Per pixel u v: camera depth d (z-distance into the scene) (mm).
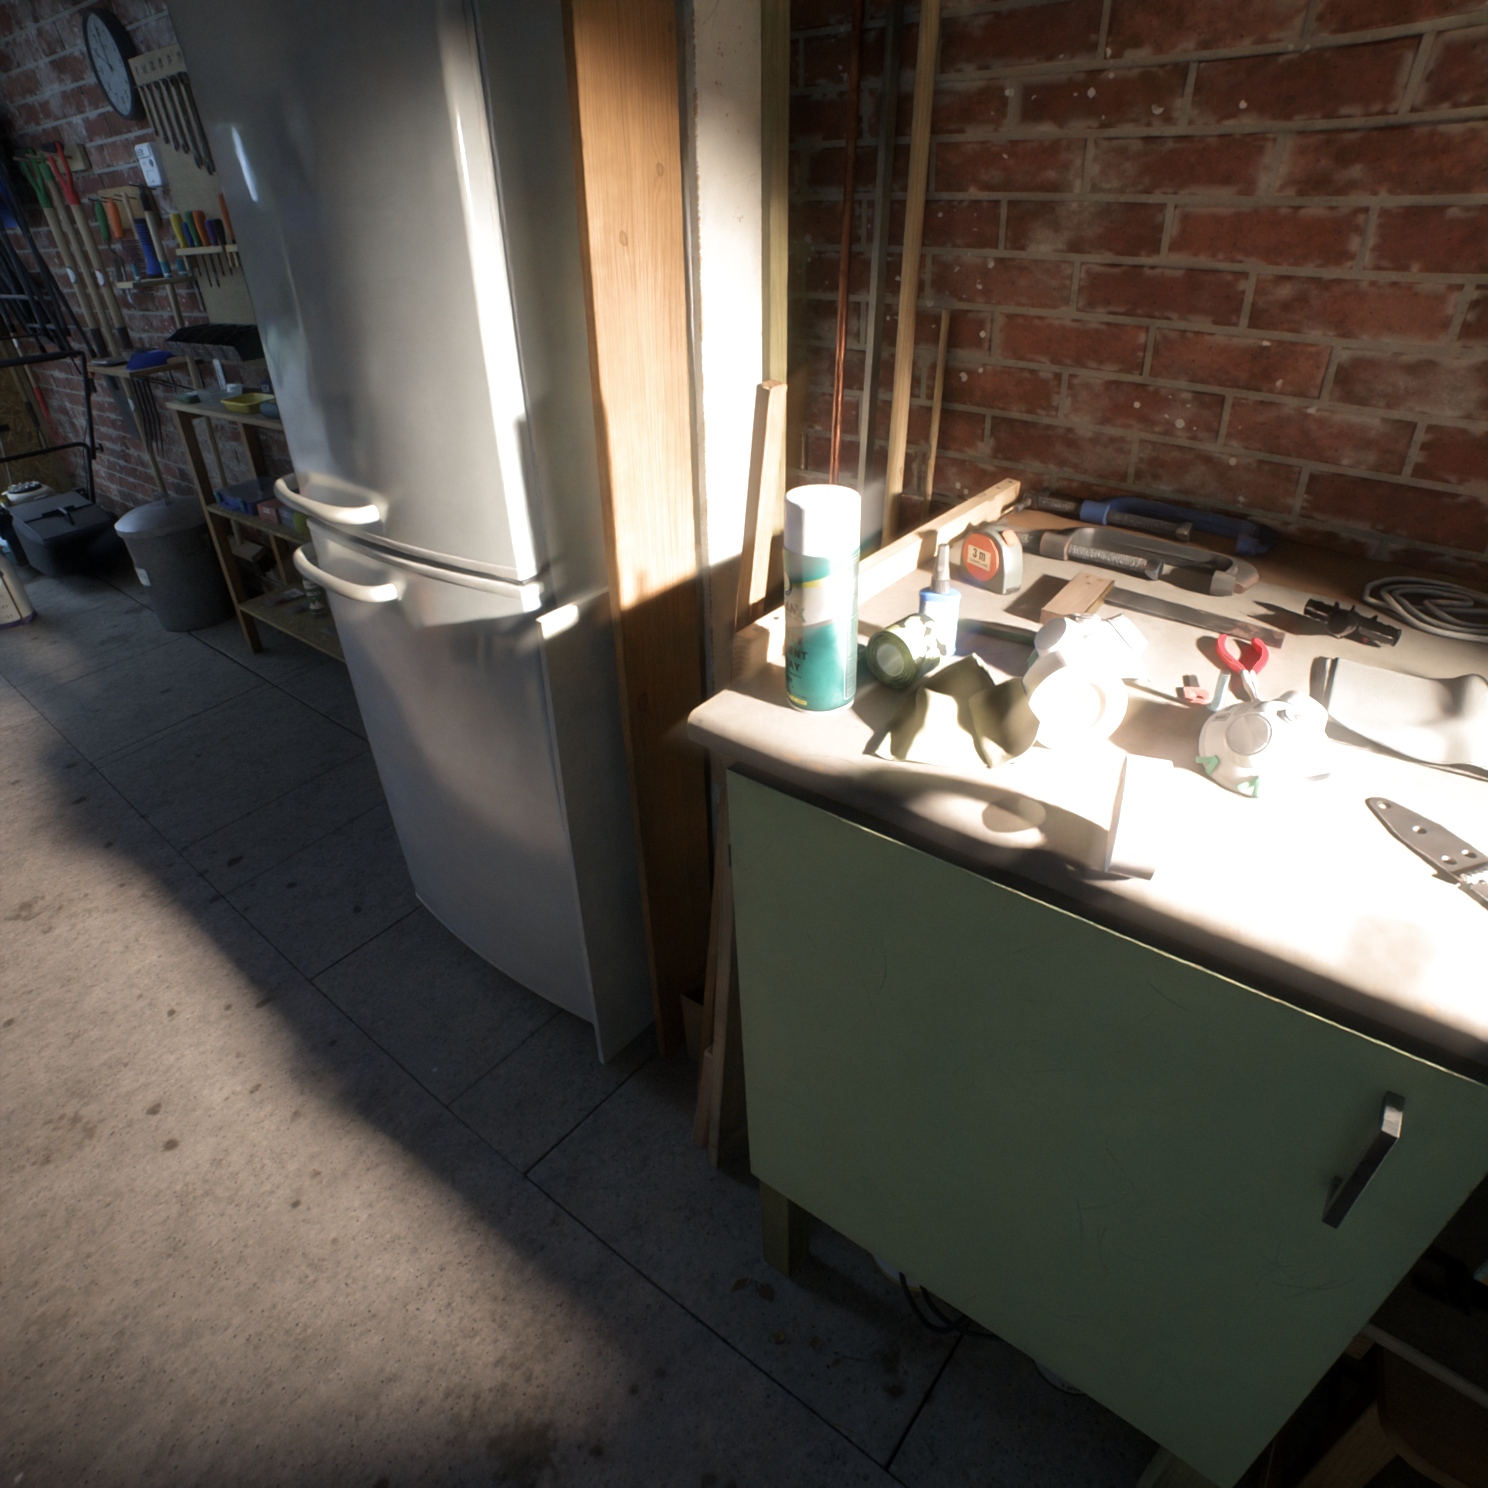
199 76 1095
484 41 859
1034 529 1166
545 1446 1073
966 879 663
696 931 1535
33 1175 1401
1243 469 1125
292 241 1099
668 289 989
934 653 804
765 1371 1148
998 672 839
